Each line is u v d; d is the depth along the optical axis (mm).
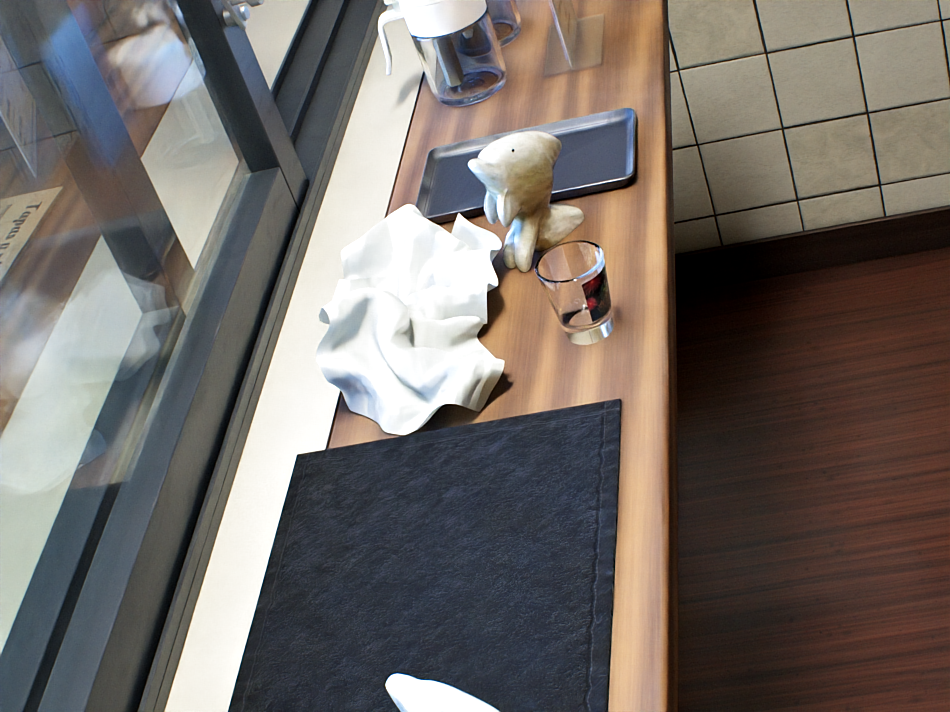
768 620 2093
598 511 900
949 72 2418
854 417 2361
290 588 927
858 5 2362
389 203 1275
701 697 2022
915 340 2459
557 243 1148
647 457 930
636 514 894
